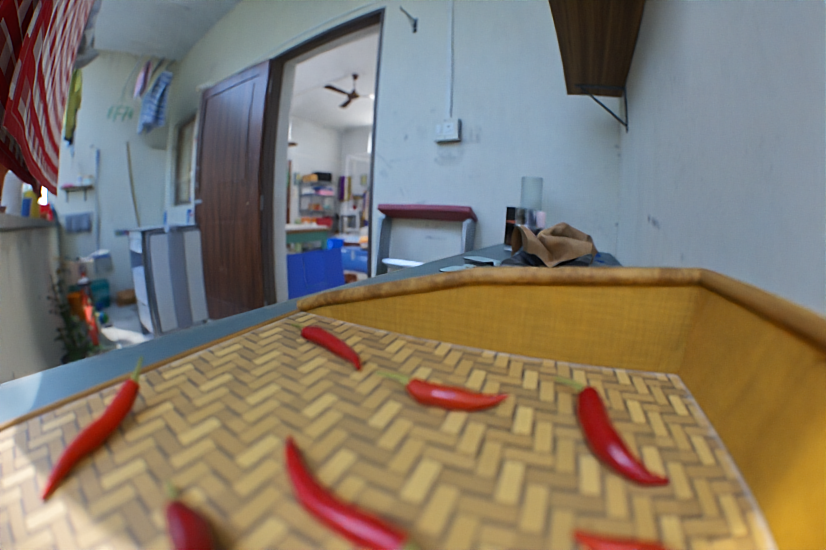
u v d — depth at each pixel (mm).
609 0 363
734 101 151
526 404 138
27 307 521
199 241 1580
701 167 249
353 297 231
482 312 197
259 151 1804
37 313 658
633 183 690
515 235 663
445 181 1274
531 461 99
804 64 51
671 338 150
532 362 182
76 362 119
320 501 69
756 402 69
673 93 311
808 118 65
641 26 402
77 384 100
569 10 434
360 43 3087
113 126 2180
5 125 55
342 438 111
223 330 212
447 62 1152
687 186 299
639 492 74
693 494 64
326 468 93
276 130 1872
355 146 7373
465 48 1111
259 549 56
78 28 248
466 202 1246
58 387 90
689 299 142
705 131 225
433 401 132
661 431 103
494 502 81
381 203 1341
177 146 2780
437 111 1232
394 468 97
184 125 2752
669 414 114
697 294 140
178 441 88
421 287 207
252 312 259
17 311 405
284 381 148
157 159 2829
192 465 79
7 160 105
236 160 1903
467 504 81
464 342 206
